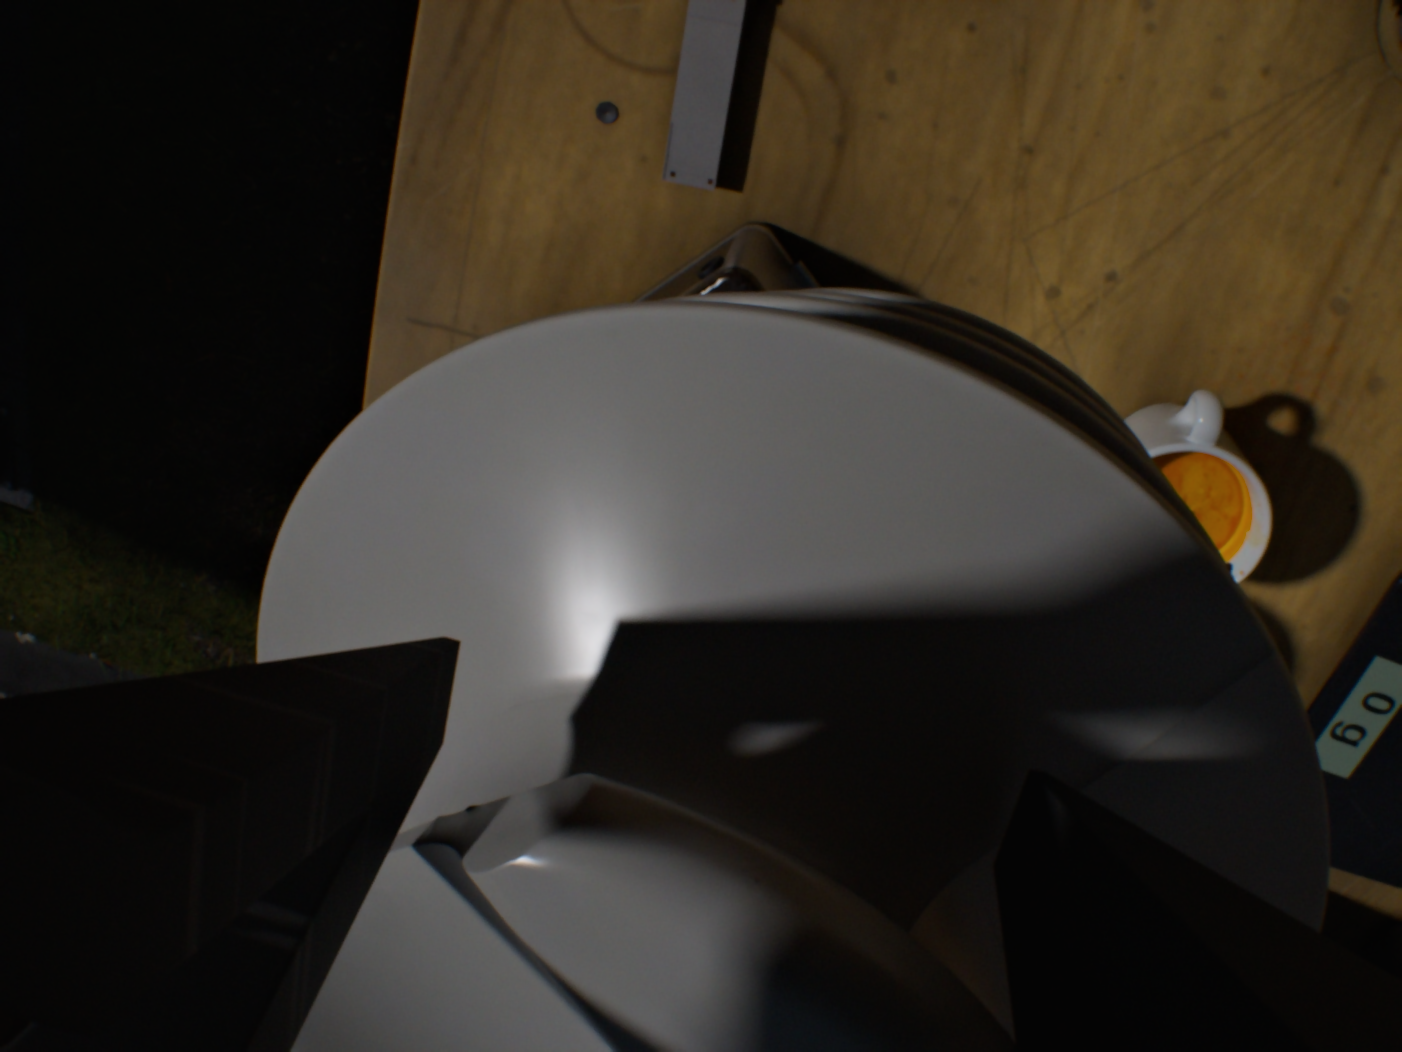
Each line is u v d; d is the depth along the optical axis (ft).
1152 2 1.346
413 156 1.591
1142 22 1.359
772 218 1.558
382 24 4.321
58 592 5.965
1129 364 1.570
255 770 0.244
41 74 4.592
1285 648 1.734
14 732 0.225
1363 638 1.637
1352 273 1.455
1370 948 1.960
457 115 1.554
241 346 5.083
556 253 1.628
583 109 1.526
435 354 1.730
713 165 1.506
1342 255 1.447
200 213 4.800
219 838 0.231
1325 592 1.679
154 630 5.963
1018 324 1.571
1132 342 1.555
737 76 1.475
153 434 5.366
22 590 5.986
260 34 4.392
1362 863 1.831
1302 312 1.493
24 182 4.864
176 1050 0.266
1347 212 1.420
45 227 4.943
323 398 5.142
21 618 6.114
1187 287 1.506
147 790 0.220
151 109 4.602
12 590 6.020
